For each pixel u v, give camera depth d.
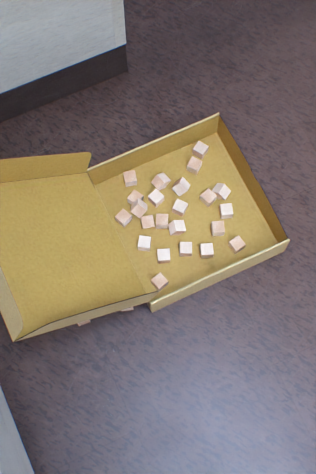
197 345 1.360
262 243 1.423
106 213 1.359
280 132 1.503
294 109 1.520
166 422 1.314
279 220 1.441
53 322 1.089
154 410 1.321
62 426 1.311
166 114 1.514
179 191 1.432
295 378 1.341
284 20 1.590
